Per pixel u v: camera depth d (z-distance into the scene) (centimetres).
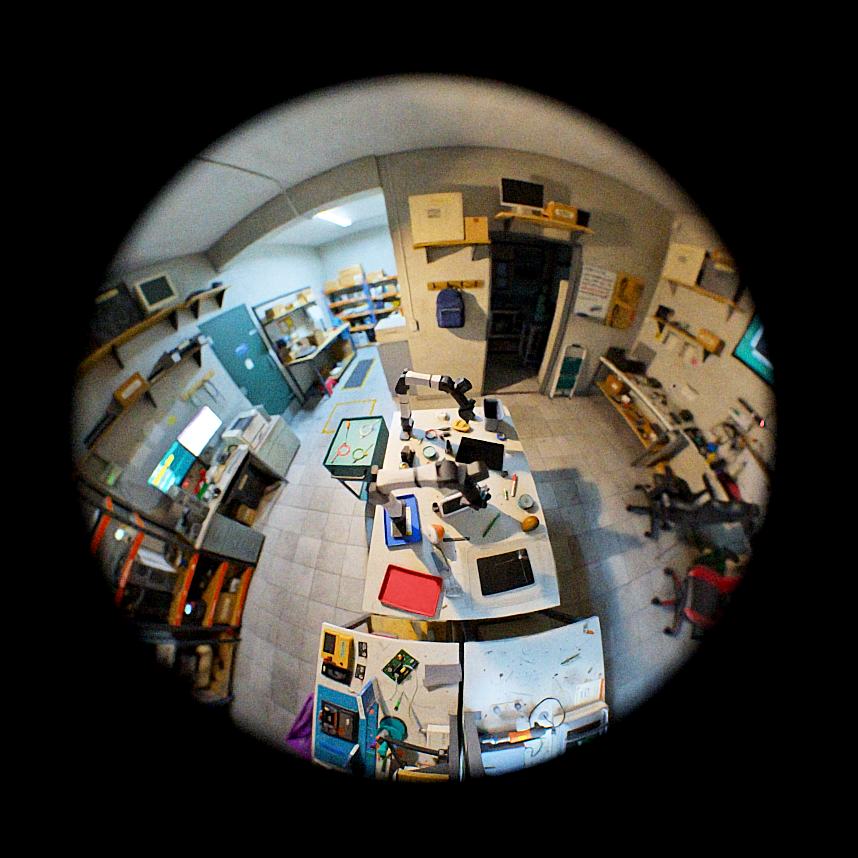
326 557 139.3
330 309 394.4
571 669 27.2
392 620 83.1
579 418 214.6
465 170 72.8
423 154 63.1
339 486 192.6
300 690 49.7
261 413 188.9
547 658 34.4
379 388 315.5
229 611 78.7
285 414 272.1
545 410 233.4
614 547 103.5
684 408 100.6
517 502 85.6
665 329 107.6
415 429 129.8
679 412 103.5
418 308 180.0
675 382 108.7
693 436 80.1
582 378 225.7
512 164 61.2
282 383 263.9
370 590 64.8
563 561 111.6
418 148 58.2
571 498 147.4
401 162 68.9
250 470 176.0
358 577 126.9
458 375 244.0
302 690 50.2
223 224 65.8
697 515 46.7
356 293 358.2
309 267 287.3
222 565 91.6
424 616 55.8
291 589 115.5
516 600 54.7
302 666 66.5
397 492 98.9
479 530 79.5
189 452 104.3
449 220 99.4
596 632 34.6
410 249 133.4
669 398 119.9
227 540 103.0
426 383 93.5
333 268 339.2
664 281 84.2
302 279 275.7
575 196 67.7
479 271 145.9
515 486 91.8
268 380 232.9
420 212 95.2
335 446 129.9
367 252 317.9
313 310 293.8
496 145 48.7
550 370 224.0
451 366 234.2
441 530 76.0
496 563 66.8
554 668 30.2
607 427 195.6
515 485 92.2
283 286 232.1
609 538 110.6
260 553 137.5
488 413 130.3
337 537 153.0
